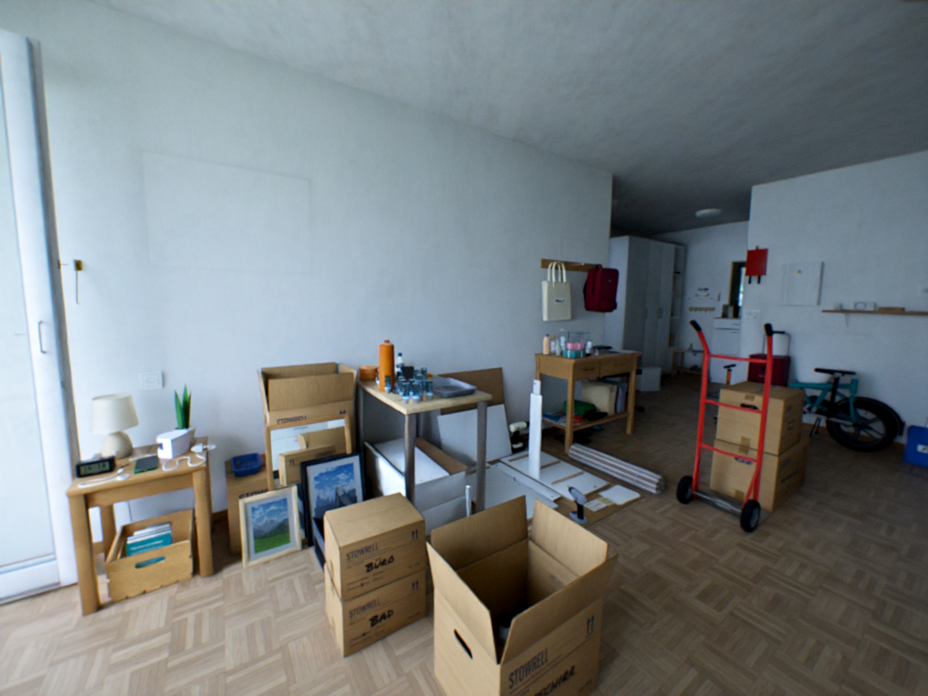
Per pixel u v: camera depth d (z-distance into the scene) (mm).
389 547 1283
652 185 3861
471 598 919
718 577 1609
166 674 1159
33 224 1350
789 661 1224
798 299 3497
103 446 1551
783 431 2112
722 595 1508
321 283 2153
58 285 1437
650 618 1396
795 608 1442
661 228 6051
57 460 1446
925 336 2925
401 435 2540
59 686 1112
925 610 1429
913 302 2968
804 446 2374
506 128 2638
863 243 3186
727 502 2110
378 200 2293
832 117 2397
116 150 1615
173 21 1635
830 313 3386
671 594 1513
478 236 2737
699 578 1603
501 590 1307
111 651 1230
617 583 1572
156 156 1692
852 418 3015
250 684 1135
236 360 1951
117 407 1539
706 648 1273
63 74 1502
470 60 1894
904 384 3031
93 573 1370
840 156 3021
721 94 2163
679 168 3364
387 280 2376
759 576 1615
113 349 1674
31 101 1317
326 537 1363
